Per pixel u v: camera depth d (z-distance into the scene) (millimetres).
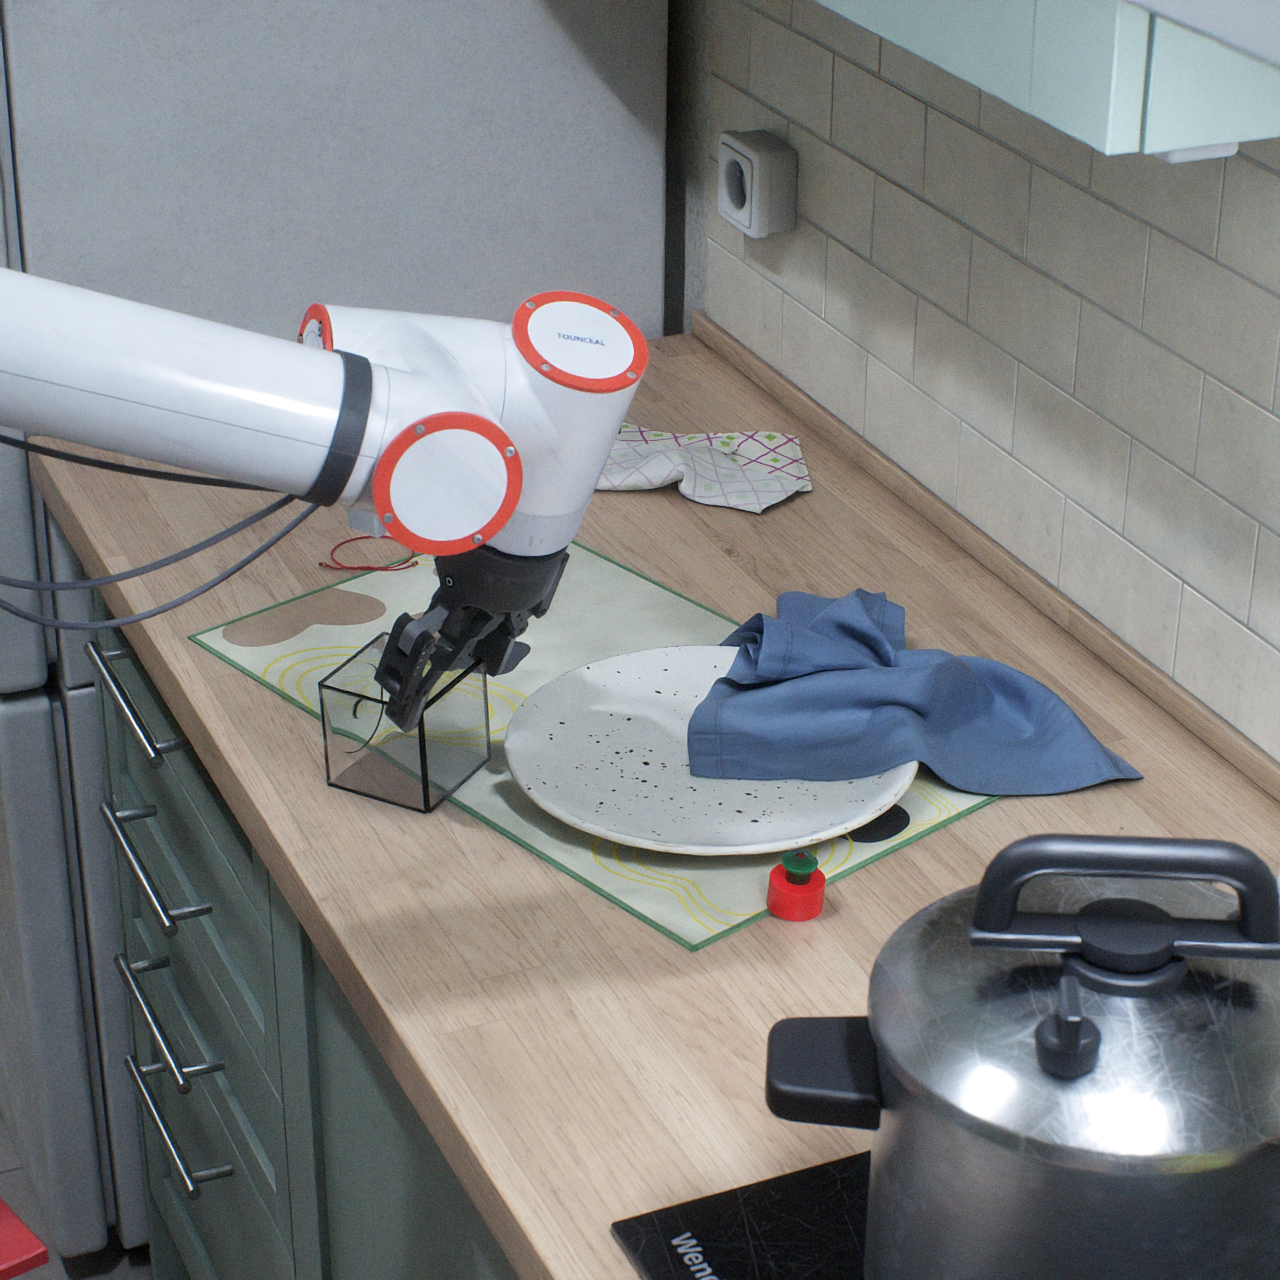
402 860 1744
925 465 2190
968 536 2136
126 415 1385
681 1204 1439
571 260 2485
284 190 2344
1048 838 1259
